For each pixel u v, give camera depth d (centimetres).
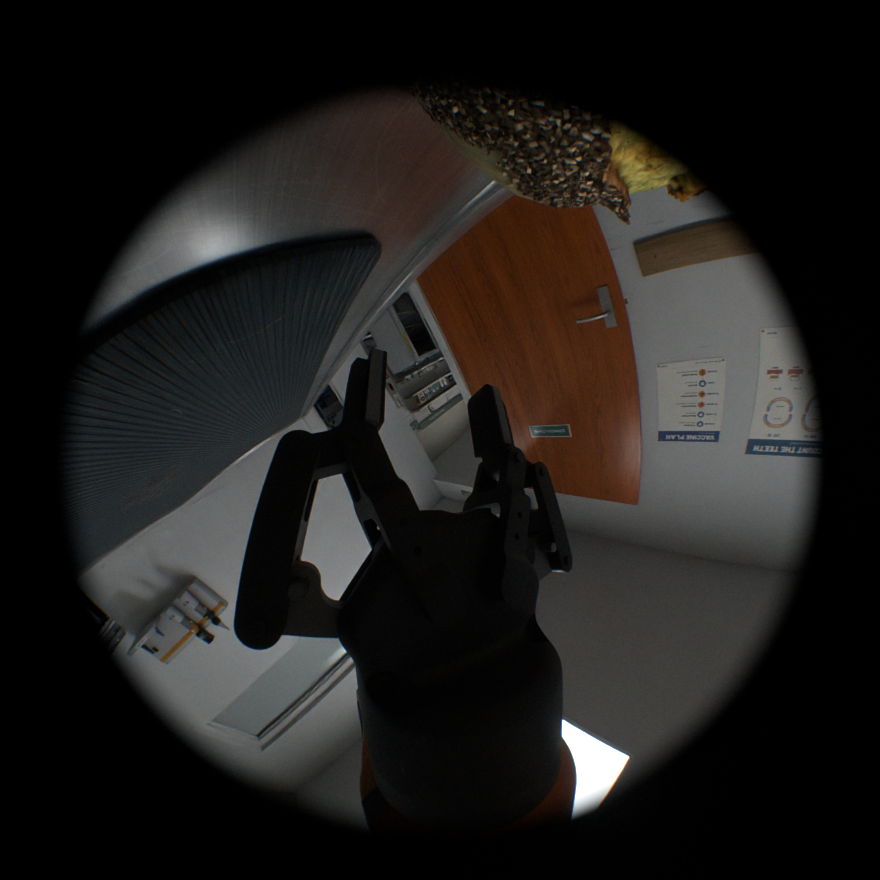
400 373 381.6
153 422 8.3
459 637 5.9
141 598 38.6
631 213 42.6
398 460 268.4
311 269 7.5
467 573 6.9
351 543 95.8
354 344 24.5
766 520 54.3
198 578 54.7
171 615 41.0
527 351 97.4
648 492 106.2
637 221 43.3
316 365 23.9
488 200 7.4
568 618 118.5
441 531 7.0
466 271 89.1
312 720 75.7
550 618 124.6
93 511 7.3
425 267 13.1
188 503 54.4
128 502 12.9
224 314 6.4
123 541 21.9
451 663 5.4
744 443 55.0
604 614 108.1
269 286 6.9
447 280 98.5
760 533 58.4
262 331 9.8
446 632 5.8
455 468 373.5
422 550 5.8
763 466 50.3
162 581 45.4
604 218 49.8
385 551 6.1
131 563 38.2
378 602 5.3
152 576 43.0
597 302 64.0
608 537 148.9
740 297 33.3
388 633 5.1
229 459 46.8
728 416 56.9
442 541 6.8
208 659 51.2
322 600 5.1
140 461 10.1
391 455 261.9
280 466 5.2
